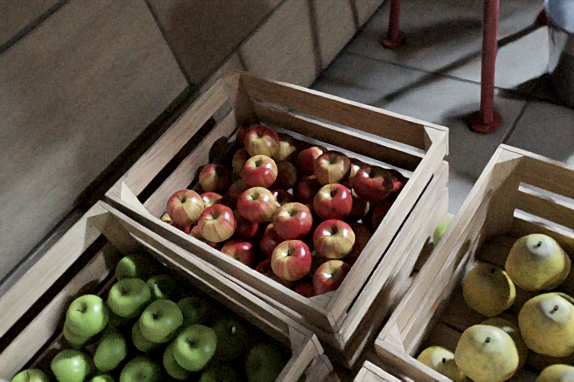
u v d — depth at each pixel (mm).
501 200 848
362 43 1634
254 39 1289
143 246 985
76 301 872
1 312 846
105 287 1013
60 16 876
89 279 968
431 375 607
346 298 722
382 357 677
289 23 1375
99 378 846
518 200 852
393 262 842
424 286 711
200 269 785
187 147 1236
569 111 1273
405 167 973
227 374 799
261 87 1050
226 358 834
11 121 874
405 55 1549
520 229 909
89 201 1064
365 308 807
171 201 961
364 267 738
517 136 1265
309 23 1445
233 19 1205
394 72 1514
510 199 850
